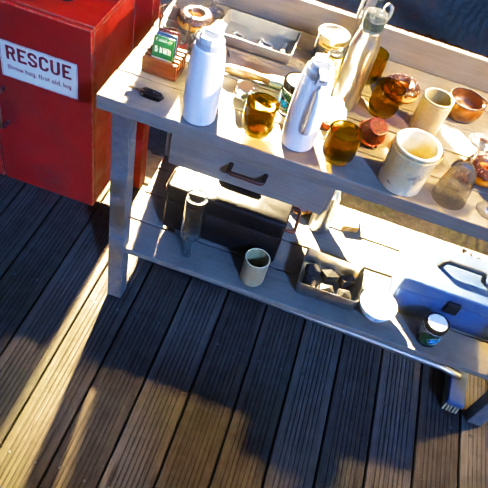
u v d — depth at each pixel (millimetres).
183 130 1380
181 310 2053
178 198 1789
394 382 2031
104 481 1645
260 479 1731
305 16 1705
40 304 1961
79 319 1954
